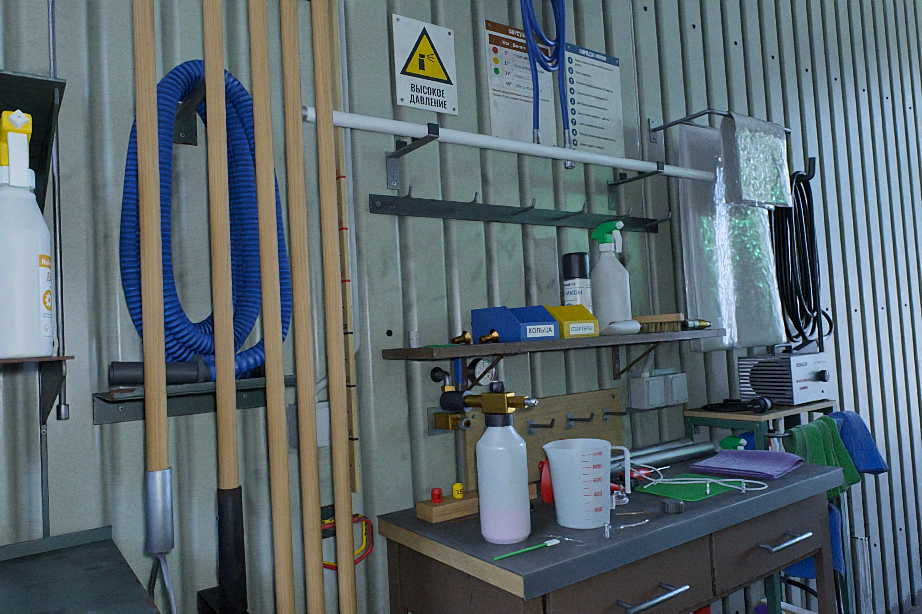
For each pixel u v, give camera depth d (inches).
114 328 42.16
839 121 101.50
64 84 26.33
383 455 52.44
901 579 102.69
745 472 57.51
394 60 56.21
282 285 41.50
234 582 35.44
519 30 63.95
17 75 25.27
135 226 40.18
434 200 56.61
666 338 61.21
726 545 49.66
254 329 47.34
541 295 63.38
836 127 100.79
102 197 42.61
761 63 89.54
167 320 37.64
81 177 41.59
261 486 46.82
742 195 69.66
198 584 43.96
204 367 37.87
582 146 67.89
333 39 50.06
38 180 36.67
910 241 113.56
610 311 62.30
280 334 38.16
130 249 39.97
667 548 44.50
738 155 69.74
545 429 61.47
